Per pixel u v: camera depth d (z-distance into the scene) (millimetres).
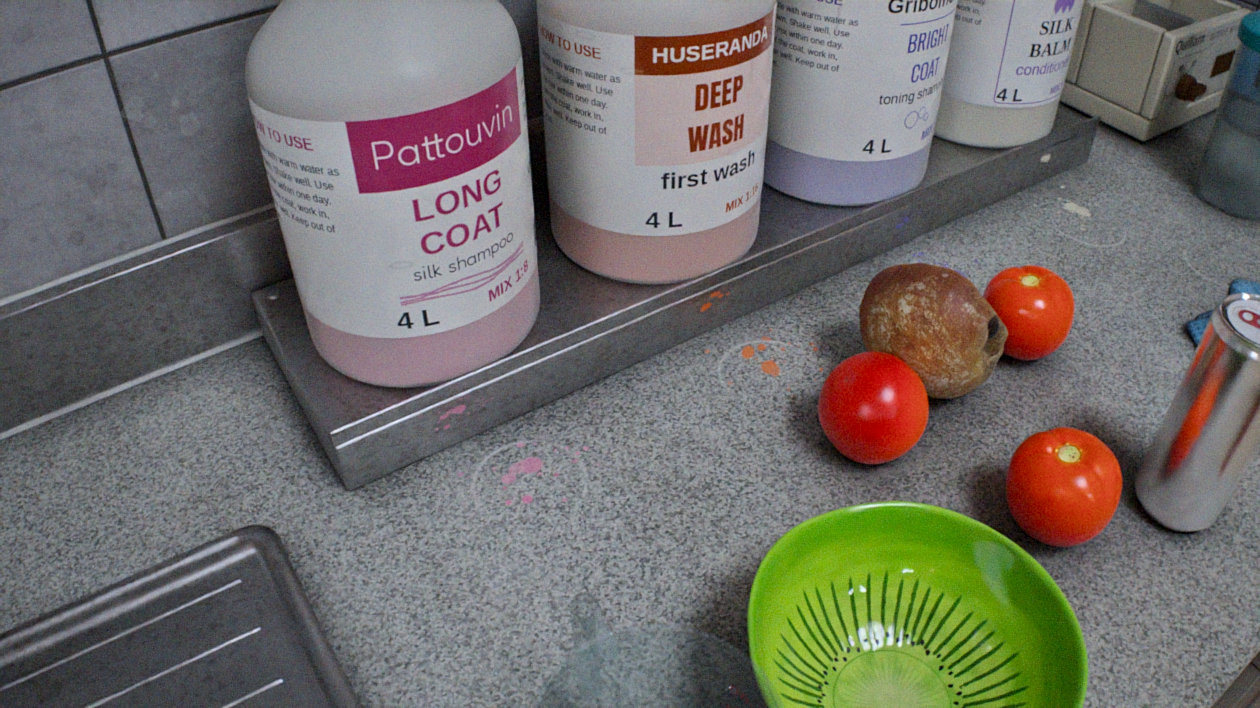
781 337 679
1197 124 974
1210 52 910
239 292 659
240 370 656
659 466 583
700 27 605
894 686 452
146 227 613
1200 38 879
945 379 579
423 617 497
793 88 693
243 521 547
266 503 559
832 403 559
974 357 571
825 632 463
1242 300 470
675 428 608
